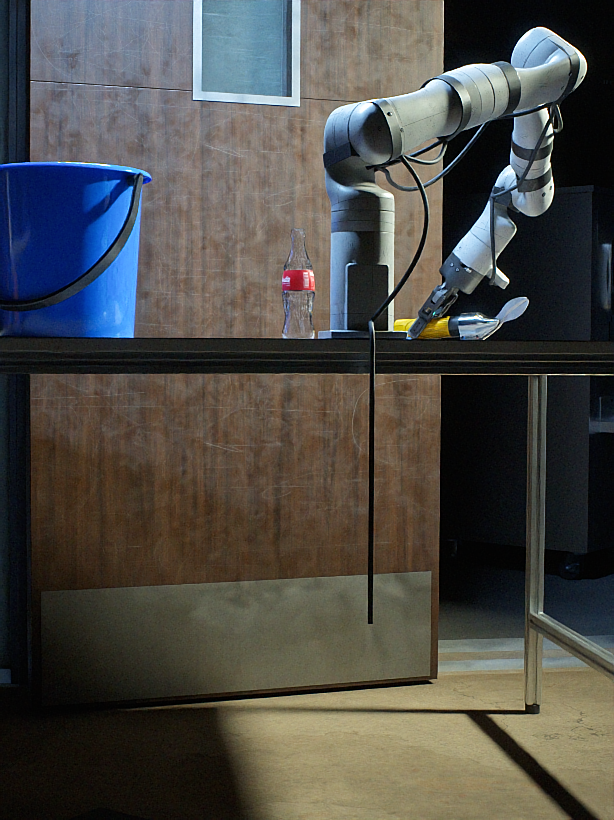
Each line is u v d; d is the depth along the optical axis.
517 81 2.042
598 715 2.768
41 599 2.731
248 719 2.732
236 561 2.864
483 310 4.493
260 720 2.725
